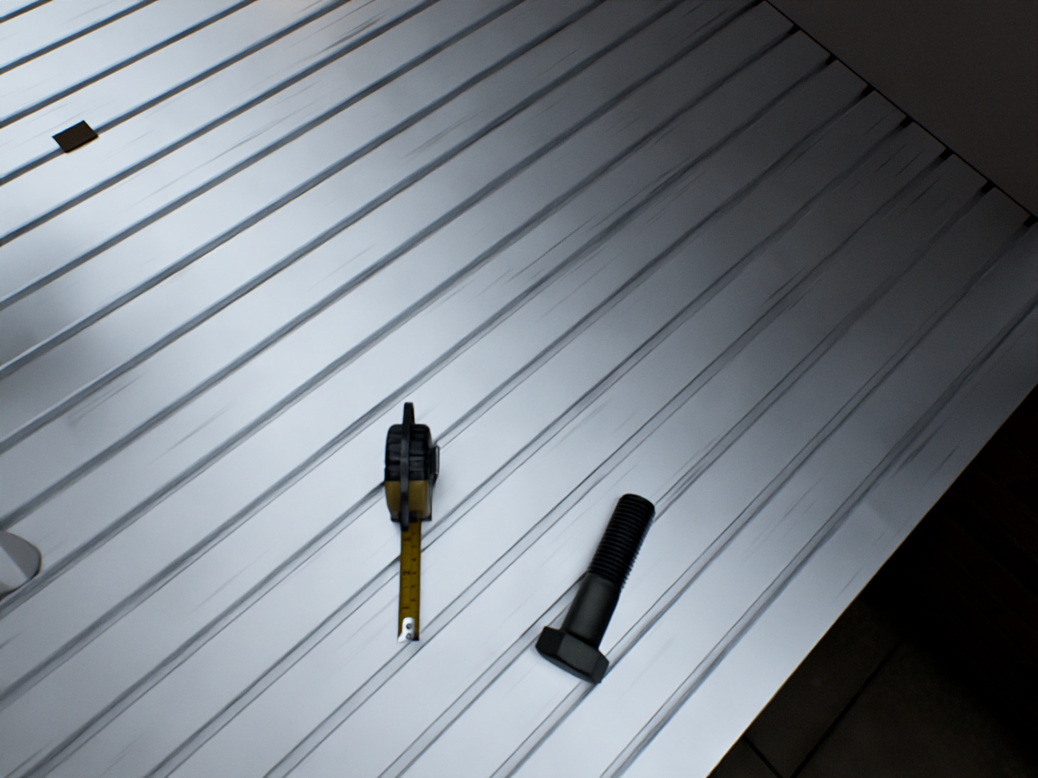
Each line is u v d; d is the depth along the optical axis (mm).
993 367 619
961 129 683
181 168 606
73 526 495
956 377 612
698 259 628
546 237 620
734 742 489
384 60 671
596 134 666
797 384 593
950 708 1397
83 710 456
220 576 493
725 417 576
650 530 536
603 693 491
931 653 1432
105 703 459
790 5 735
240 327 560
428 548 514
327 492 521
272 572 498
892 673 1409
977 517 1082
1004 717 1402
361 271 589
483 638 496
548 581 515
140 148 609
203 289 568
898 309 631
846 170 695
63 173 593
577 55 699
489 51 689
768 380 592
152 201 592
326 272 585
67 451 513
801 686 1382
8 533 478
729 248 636
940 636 1391
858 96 733
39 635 469
